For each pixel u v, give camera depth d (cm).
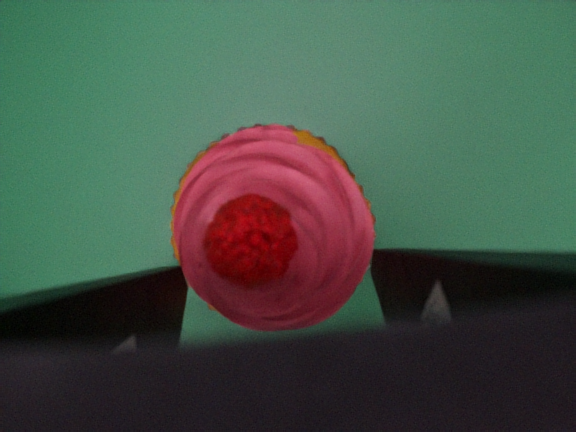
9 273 15.3
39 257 15.2
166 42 14.2
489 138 14.6
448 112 14.5
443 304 6.5
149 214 15.0
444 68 14.3
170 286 10.3
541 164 14.7
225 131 14.6
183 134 14.6
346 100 14.5
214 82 14.4
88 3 14.0
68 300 5.3
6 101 14.4
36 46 14.2
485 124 14.5
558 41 14.1
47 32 14.1
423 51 14.2
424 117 14.5
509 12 14.0
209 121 14.6
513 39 14.2
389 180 14.8
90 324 5.8
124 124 14.6
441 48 14.2
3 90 14.4
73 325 5.3
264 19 14.1
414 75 14.3
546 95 14.4
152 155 14.7
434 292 6.9
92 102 14.5
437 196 14.9
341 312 15.4
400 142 14.6
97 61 14.3
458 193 14.9
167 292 10.0
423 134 14.6
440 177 14.8
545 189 14.8
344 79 14.4
